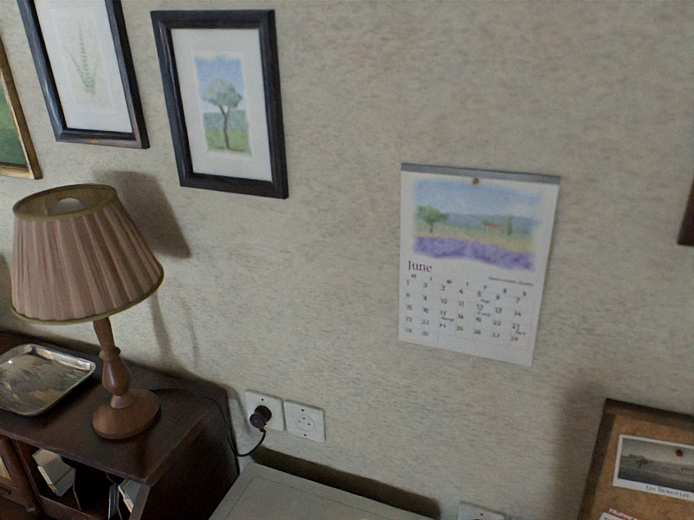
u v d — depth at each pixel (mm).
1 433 1021
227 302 1010
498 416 890
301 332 973
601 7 593
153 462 936
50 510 1186
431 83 697
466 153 719
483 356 844
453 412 922
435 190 754
